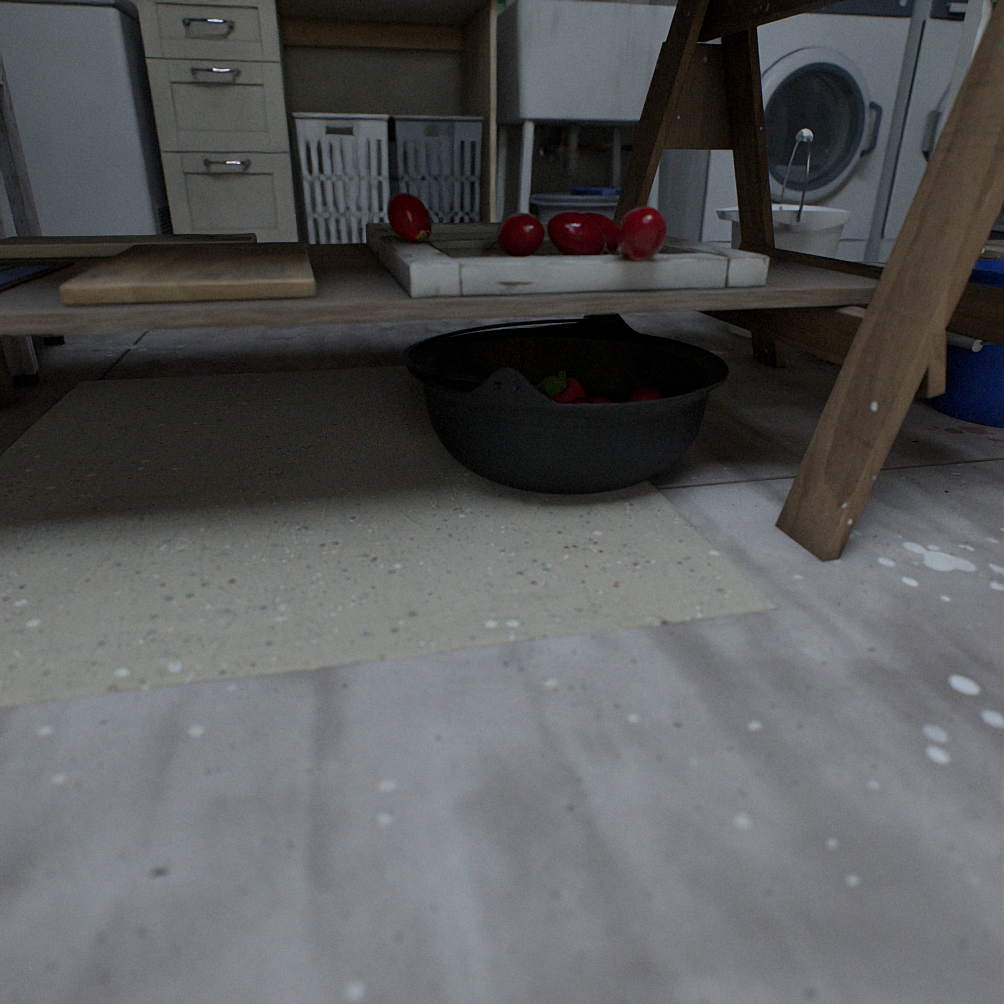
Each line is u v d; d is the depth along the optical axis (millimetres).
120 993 372
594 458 844
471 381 828
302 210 3104
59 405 1260
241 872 435
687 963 387
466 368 1101
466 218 2732
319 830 463
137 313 664
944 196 704
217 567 761
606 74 2584
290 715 559
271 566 763
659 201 3033
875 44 2583
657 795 490
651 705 572
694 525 857
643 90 2633
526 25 2469
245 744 531
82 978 378
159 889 425
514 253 853
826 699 580
